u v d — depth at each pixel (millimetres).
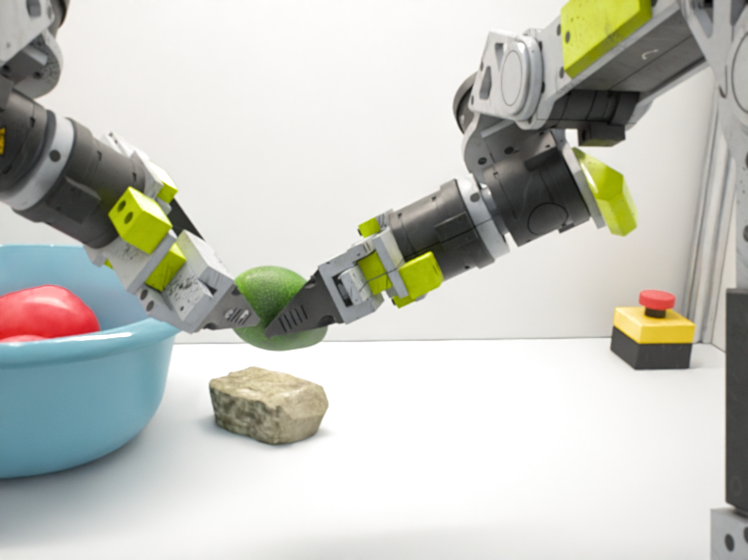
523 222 636
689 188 1207
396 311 1172
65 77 1027
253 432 894
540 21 1113
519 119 585
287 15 1056
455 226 631
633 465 890
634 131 1172
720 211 1197
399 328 1179
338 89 1088
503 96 597
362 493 811
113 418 797
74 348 726
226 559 705
